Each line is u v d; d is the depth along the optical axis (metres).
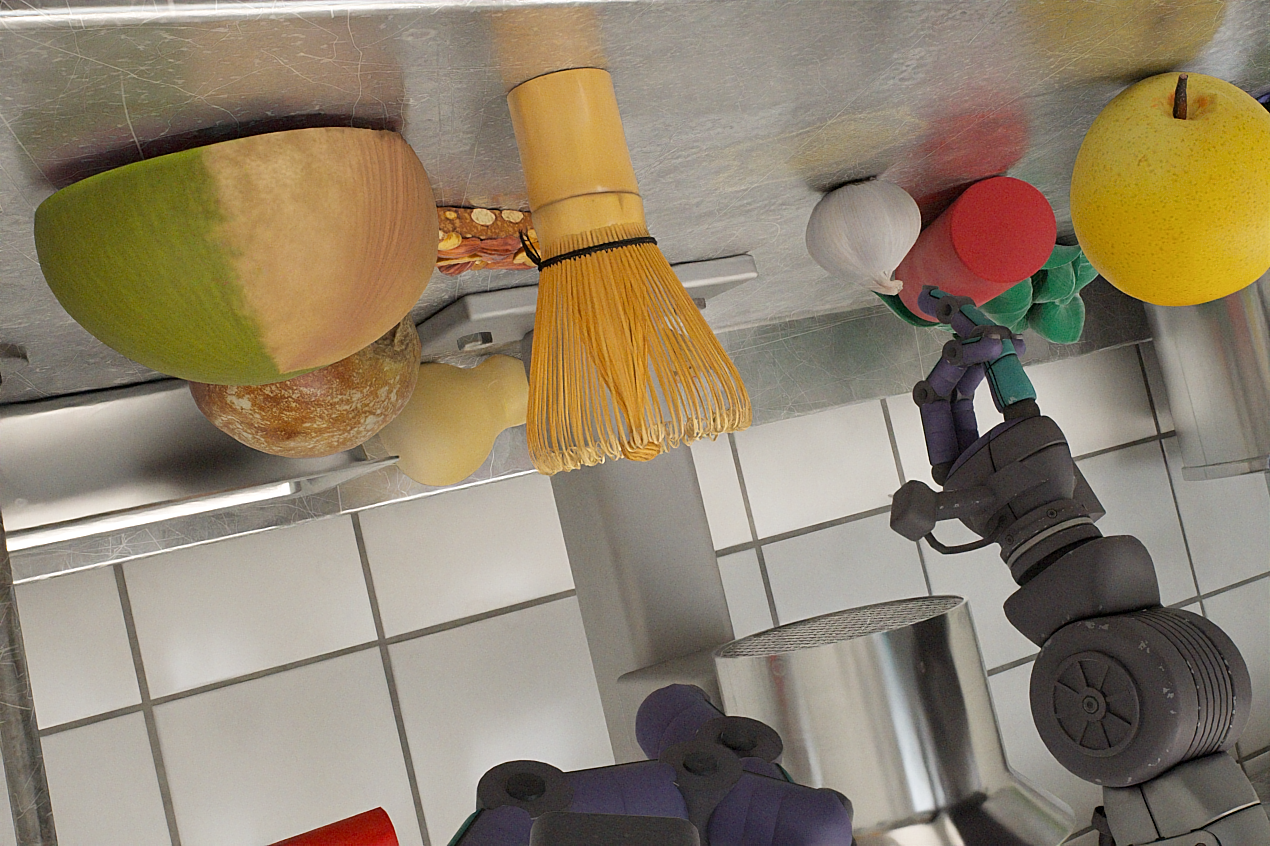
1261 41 0.537
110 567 0.879
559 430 0.361
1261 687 1.338
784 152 0.535
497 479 0.987
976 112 0.544
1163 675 0.496
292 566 0.931
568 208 0.373
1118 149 0.534
